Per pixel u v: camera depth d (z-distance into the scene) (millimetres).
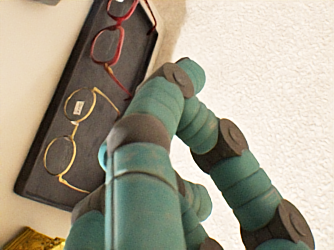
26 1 448
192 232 155
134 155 105
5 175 447
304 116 624
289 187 580
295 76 664
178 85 141
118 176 103
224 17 778
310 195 565
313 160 587
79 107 505
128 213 94
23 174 462
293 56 684
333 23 690
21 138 463
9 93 439
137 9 675
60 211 546
